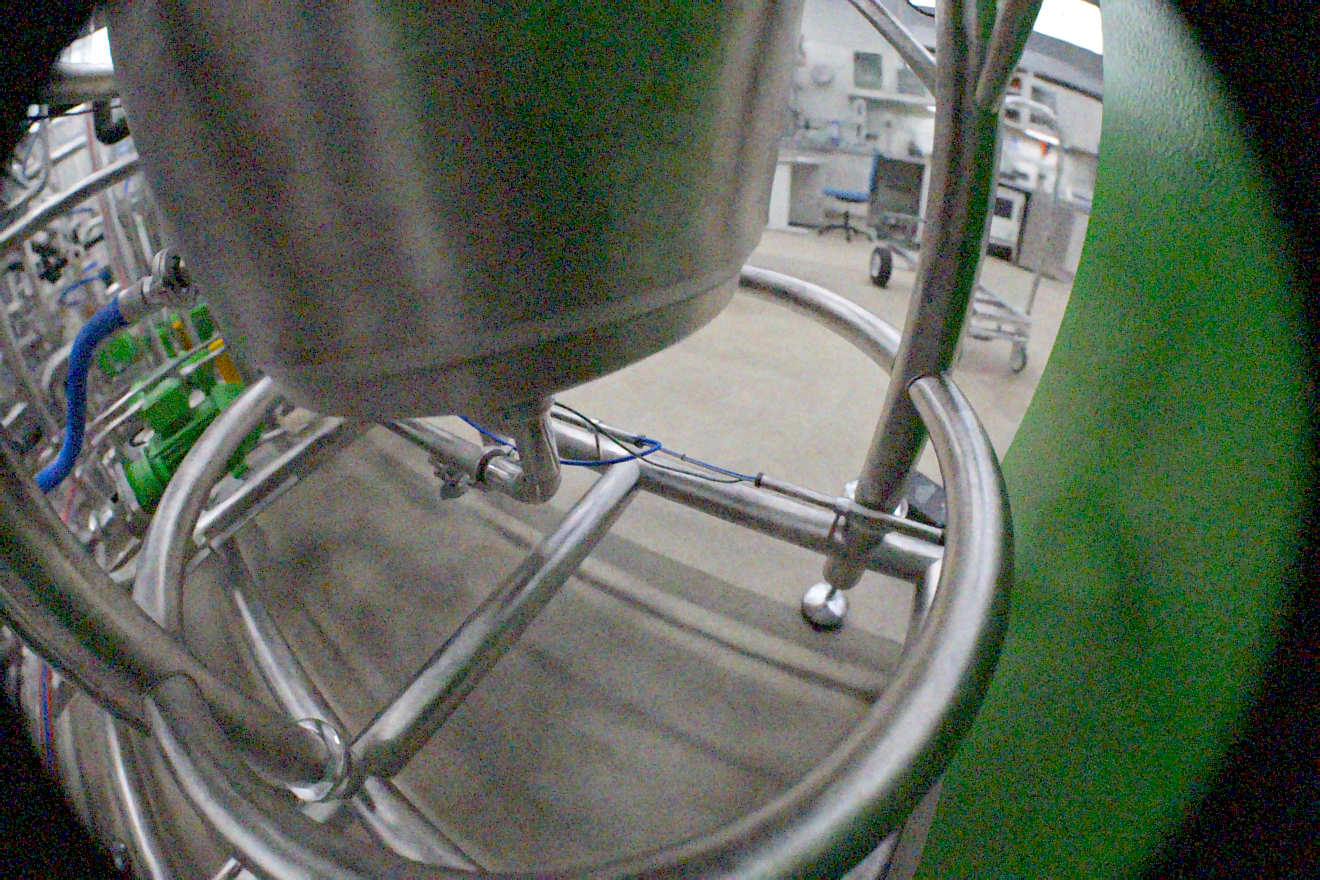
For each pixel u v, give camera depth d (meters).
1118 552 0.161
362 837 0.404
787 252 3.027
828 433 1.224
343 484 1.152
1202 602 0.070
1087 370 0.252
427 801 0.485
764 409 1.344
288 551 0.926
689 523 0.988
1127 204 0.168
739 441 1.222
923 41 4.167
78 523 0.490
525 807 0.497
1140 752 0.066
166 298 0.218
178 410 0.550
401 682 0.669
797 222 4.004
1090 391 0.243
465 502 1.080
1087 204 2.470
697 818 0.478
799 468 1.111
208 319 1.799
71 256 0.594
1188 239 0.099
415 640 0.749
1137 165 0.140
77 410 0.194
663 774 0.545
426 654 0.725
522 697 0.663
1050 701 0.171
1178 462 0.116
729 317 1.970
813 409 1.328
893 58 2.971
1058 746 0.136
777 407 1.349
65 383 0.793
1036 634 0.231
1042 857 0.082
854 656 0.675
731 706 0.633
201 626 0.684
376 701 0.629
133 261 1.120
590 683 0.687
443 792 0.503
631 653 0.734
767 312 2.010
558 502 1.068
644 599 0.830
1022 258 3.130
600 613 0.808
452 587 0.862
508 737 0.599
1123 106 0.133
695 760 0.560
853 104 3.749
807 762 0.530
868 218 4.443
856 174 3.759
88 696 0.092
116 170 0.259
